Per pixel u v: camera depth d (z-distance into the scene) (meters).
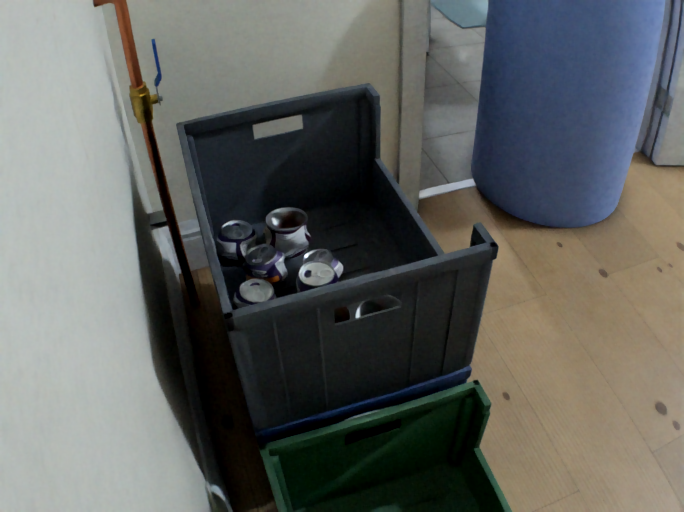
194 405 1.076
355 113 1.109
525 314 1.372
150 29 1.084
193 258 1.492
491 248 0.764
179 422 0.844
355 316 0.953
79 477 0.300
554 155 1.422
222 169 1.101
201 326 1.387
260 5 1.124
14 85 0.342
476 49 2.357
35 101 0.400
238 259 1.127
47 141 0.424
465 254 0.757
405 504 1.058
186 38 1.123
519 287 1.432
